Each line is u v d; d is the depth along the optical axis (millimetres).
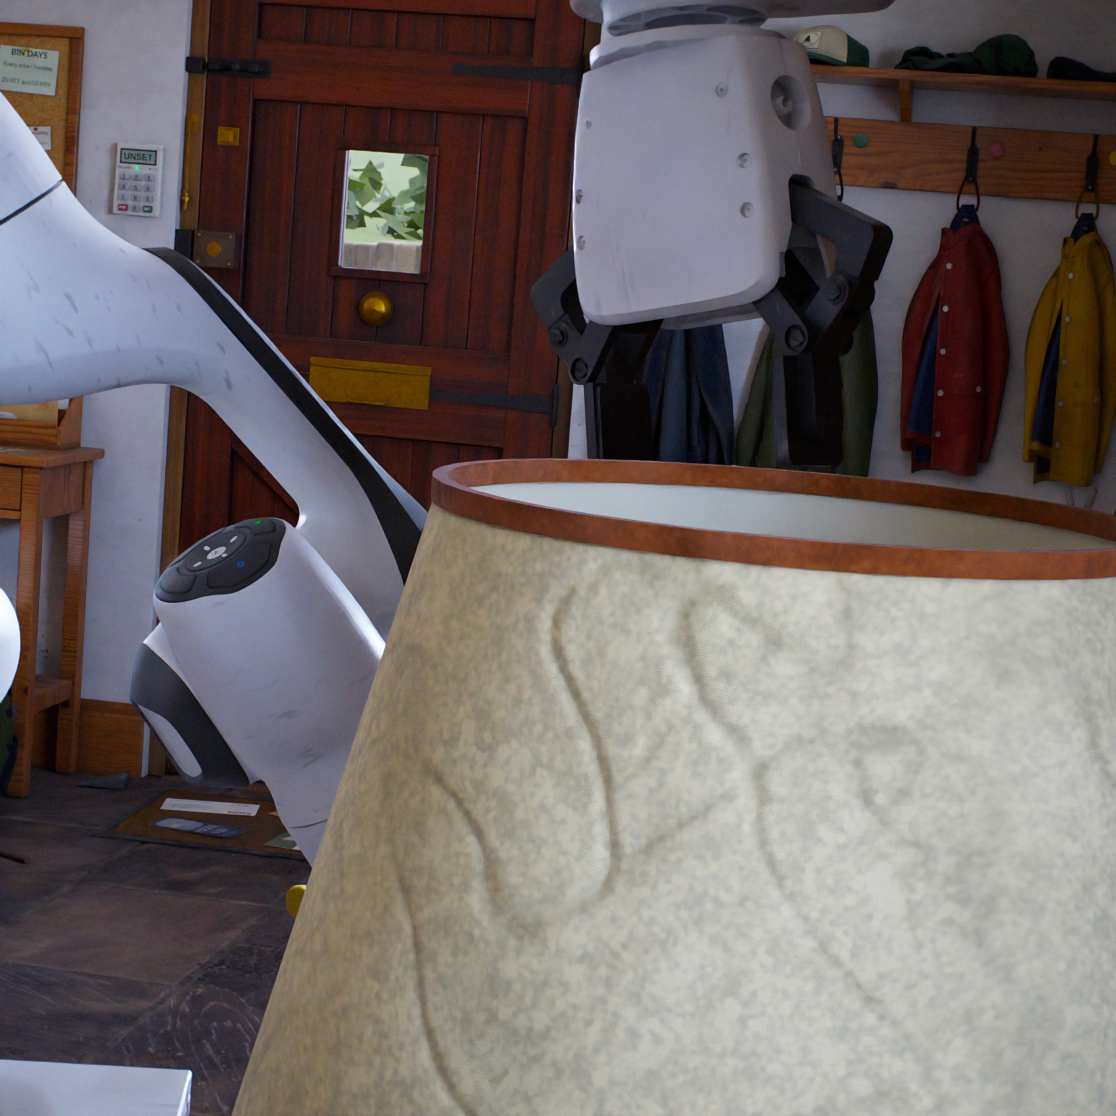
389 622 1224
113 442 5887
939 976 505
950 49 5394
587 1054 507
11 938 4565
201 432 5871
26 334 1134
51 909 4775
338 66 5706
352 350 5774
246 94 5758
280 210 5795
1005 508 657
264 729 1124
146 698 1193
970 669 514
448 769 541
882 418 5512
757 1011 501
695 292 899
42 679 5881
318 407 1221
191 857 5252
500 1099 514
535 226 5653
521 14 5606
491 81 5637
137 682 1209
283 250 5805
